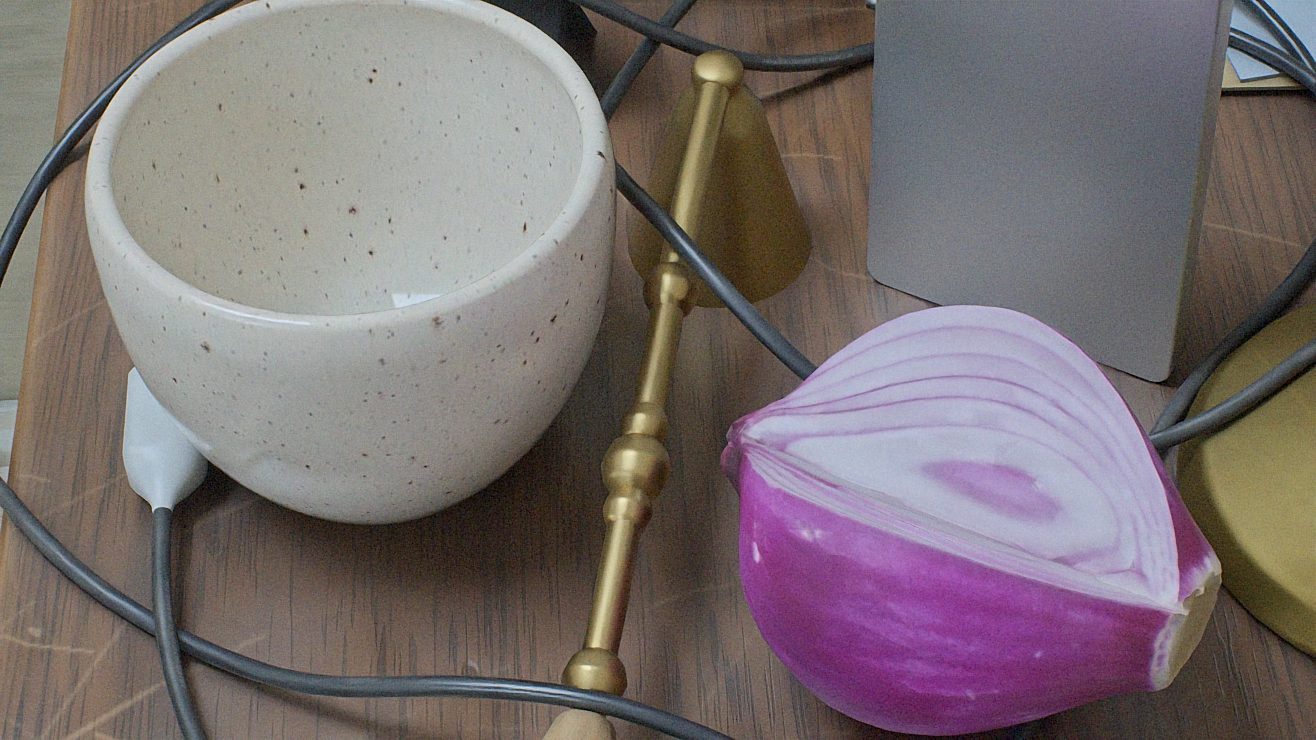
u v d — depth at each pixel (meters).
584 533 0.542
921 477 0.492
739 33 0.637
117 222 0.498
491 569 0.536
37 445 0.560
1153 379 0.563
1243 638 0.521
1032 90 0.531
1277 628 0.518
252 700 0.518
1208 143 0.524
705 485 0.549
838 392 0.502
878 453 0.496
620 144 0.614
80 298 0.587
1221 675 0.516
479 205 0.561
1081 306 0.560
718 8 0.643
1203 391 0.554
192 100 0.539
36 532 0.540
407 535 0.543
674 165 0.570
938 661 0.466
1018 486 0.485
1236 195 0.599
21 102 1.314
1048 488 0.483
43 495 0.551
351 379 0.486
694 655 0.522
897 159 0.559
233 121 0.548
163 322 0.491
